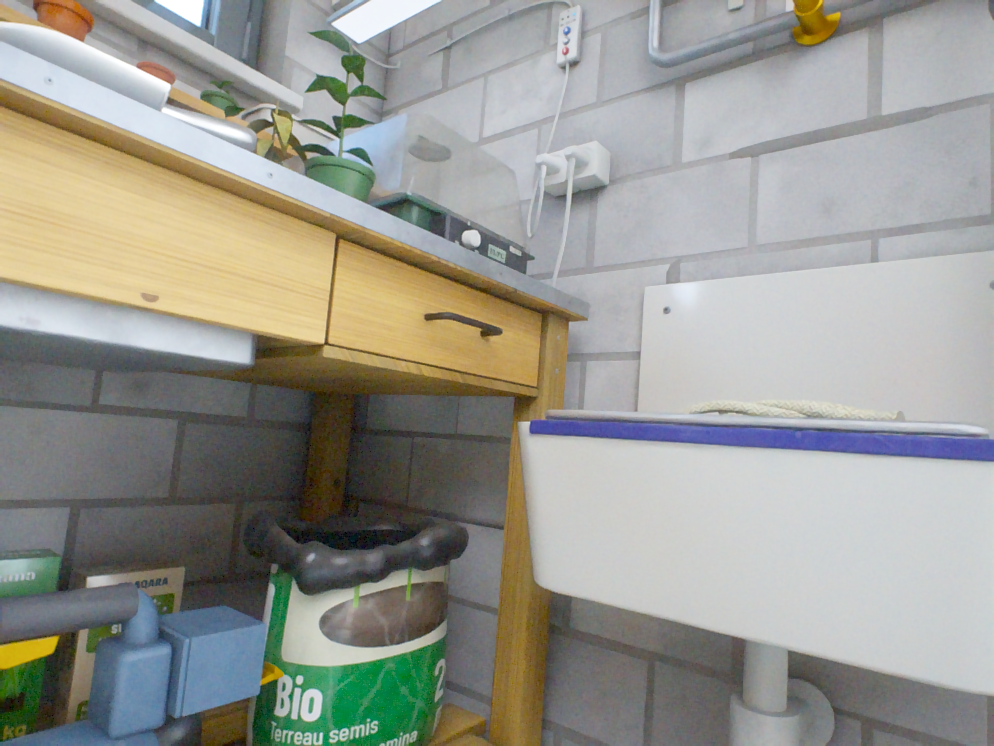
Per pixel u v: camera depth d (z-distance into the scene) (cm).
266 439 119.5
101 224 45.9
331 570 71.3
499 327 77.1
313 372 78.7
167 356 56.1
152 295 48.7
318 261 60.7
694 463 53.7
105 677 54.9
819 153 82.5
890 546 44.8
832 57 83.1
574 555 61.1
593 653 93.0
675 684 85.0
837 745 72.7
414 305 70.8
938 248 73.0
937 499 43.0
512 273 80.1
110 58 44.3
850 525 46.3
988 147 71.3
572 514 61.3
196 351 57.4
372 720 74.6
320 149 70.2
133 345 53.3
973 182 71.7
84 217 45.1
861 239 78.2
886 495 44.9
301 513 125.4
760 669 63.1
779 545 49.4
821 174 82.0
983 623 41.6
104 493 97.6
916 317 72.3
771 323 82.2
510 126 117.4
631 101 101.6
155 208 48.9
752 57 90.1
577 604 95.8
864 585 45.8
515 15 120.4
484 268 75.7
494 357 82.1
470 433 113.5
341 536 92.5
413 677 79.7
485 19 125.4
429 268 72.9
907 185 75.8
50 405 92.2
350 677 73.2
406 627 79.2
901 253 75.2
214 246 52.6
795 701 73.1
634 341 95.6
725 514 52.0
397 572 78.4
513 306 85.4
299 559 70.6
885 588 44.9
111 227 46.5
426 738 82.1
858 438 45.7
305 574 70.1
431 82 133.2
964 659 42.2
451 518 113.6
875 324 74.8
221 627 60.7
